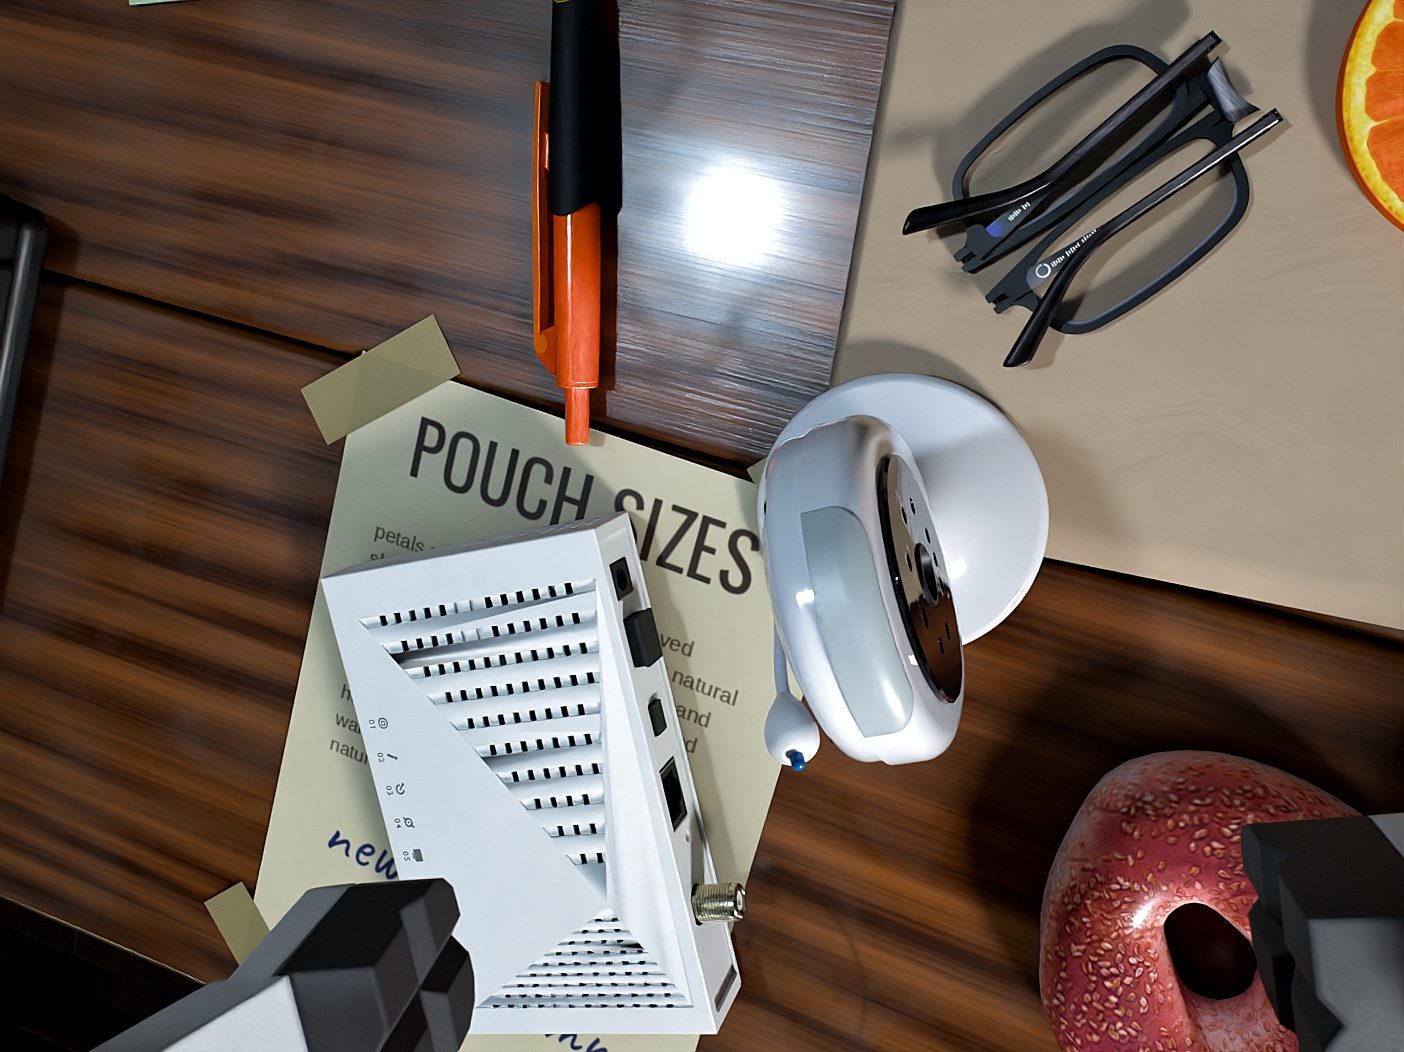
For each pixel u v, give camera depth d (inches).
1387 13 8.98
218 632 13.92
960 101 10.25
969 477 10.33
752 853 12.10
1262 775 9.90
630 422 11.78
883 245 10.66
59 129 13.43
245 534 13.56
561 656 11.41
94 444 14.04
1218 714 10.41
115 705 14.61
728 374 11.35
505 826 11.99
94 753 14.85
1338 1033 3.50
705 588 11.78
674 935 11.43
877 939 11.83
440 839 12.36
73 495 14.27
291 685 13.70
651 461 11.75
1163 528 10.28
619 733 11.27
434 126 11.93
